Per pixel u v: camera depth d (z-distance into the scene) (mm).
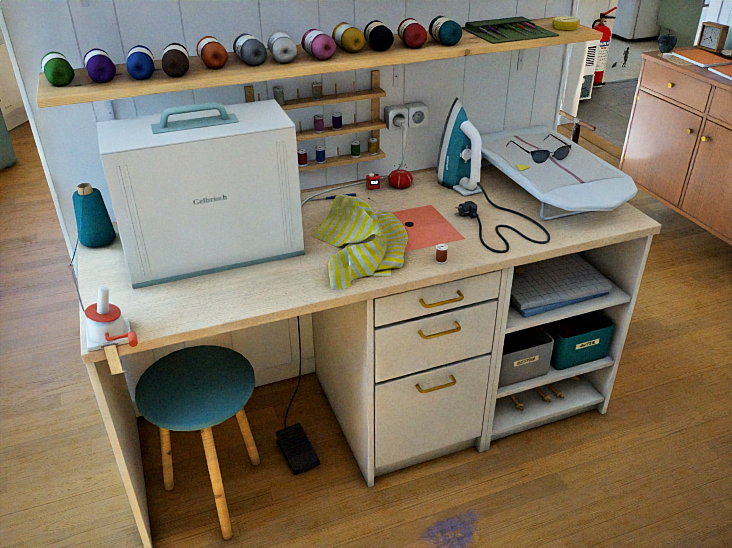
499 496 1985
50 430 2224
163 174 1483
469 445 2136
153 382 1752
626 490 1998
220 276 1646
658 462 2084
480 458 2105
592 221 1854
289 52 1637
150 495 2002
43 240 3261
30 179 3838
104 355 1425
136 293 1589
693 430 2193
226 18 1711
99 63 1508
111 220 1883
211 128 1522
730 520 1908
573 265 2063
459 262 1687
